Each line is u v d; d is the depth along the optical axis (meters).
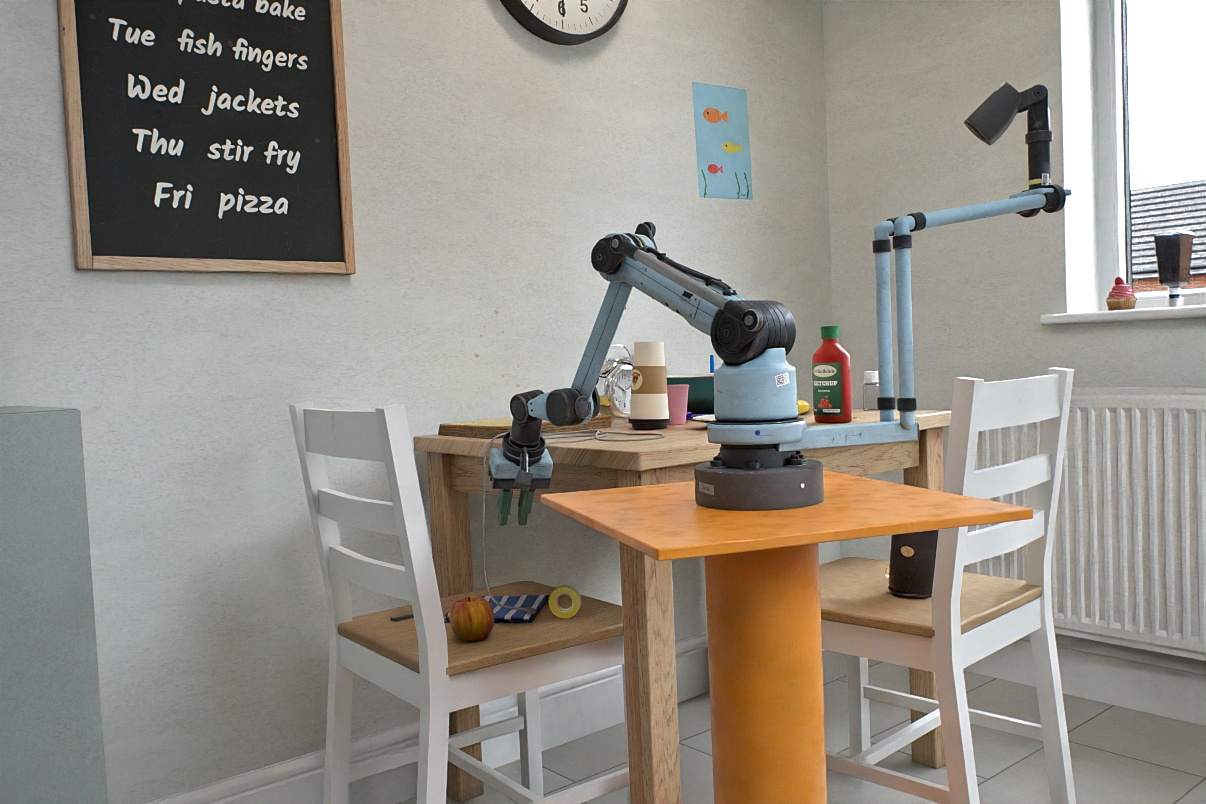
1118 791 1.982
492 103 2.222
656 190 2.542
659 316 2.553
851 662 2.086
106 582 1.724
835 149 2.963
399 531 1.465
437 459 2.034
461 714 2.056
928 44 2.713
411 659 1.526
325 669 1.982
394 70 2.067
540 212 2.309
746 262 2.762
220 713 1.851
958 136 2.664
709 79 2.662
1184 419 2.214
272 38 1.884
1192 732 2.255
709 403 2.291
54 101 1.665
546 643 1.586
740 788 1.219
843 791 2.035
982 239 2.632
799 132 2.903
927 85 2.723
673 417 2.053
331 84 1.960
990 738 2.271
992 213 1.302
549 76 2.322
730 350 1.215
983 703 2.490
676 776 1.626
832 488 1.336
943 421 2.087
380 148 2.048
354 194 2.012
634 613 1.602
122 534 1.739
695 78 2.628
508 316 2.255
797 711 1.205
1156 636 2.288
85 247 1.675
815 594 1.224
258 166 1.869
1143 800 1.939
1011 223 2.569
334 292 1.987
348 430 1.537
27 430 1.273
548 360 2.328
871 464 1.994
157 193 1.754
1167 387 2.272
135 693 1.756
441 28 2.137
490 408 2.226
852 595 1.788
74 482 1.308
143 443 1.760
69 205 1.681
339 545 1.739
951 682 1.556
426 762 1.474
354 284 2.014
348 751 1.763
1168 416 2.239
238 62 1.843
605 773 2.173
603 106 2.428
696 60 2.630
